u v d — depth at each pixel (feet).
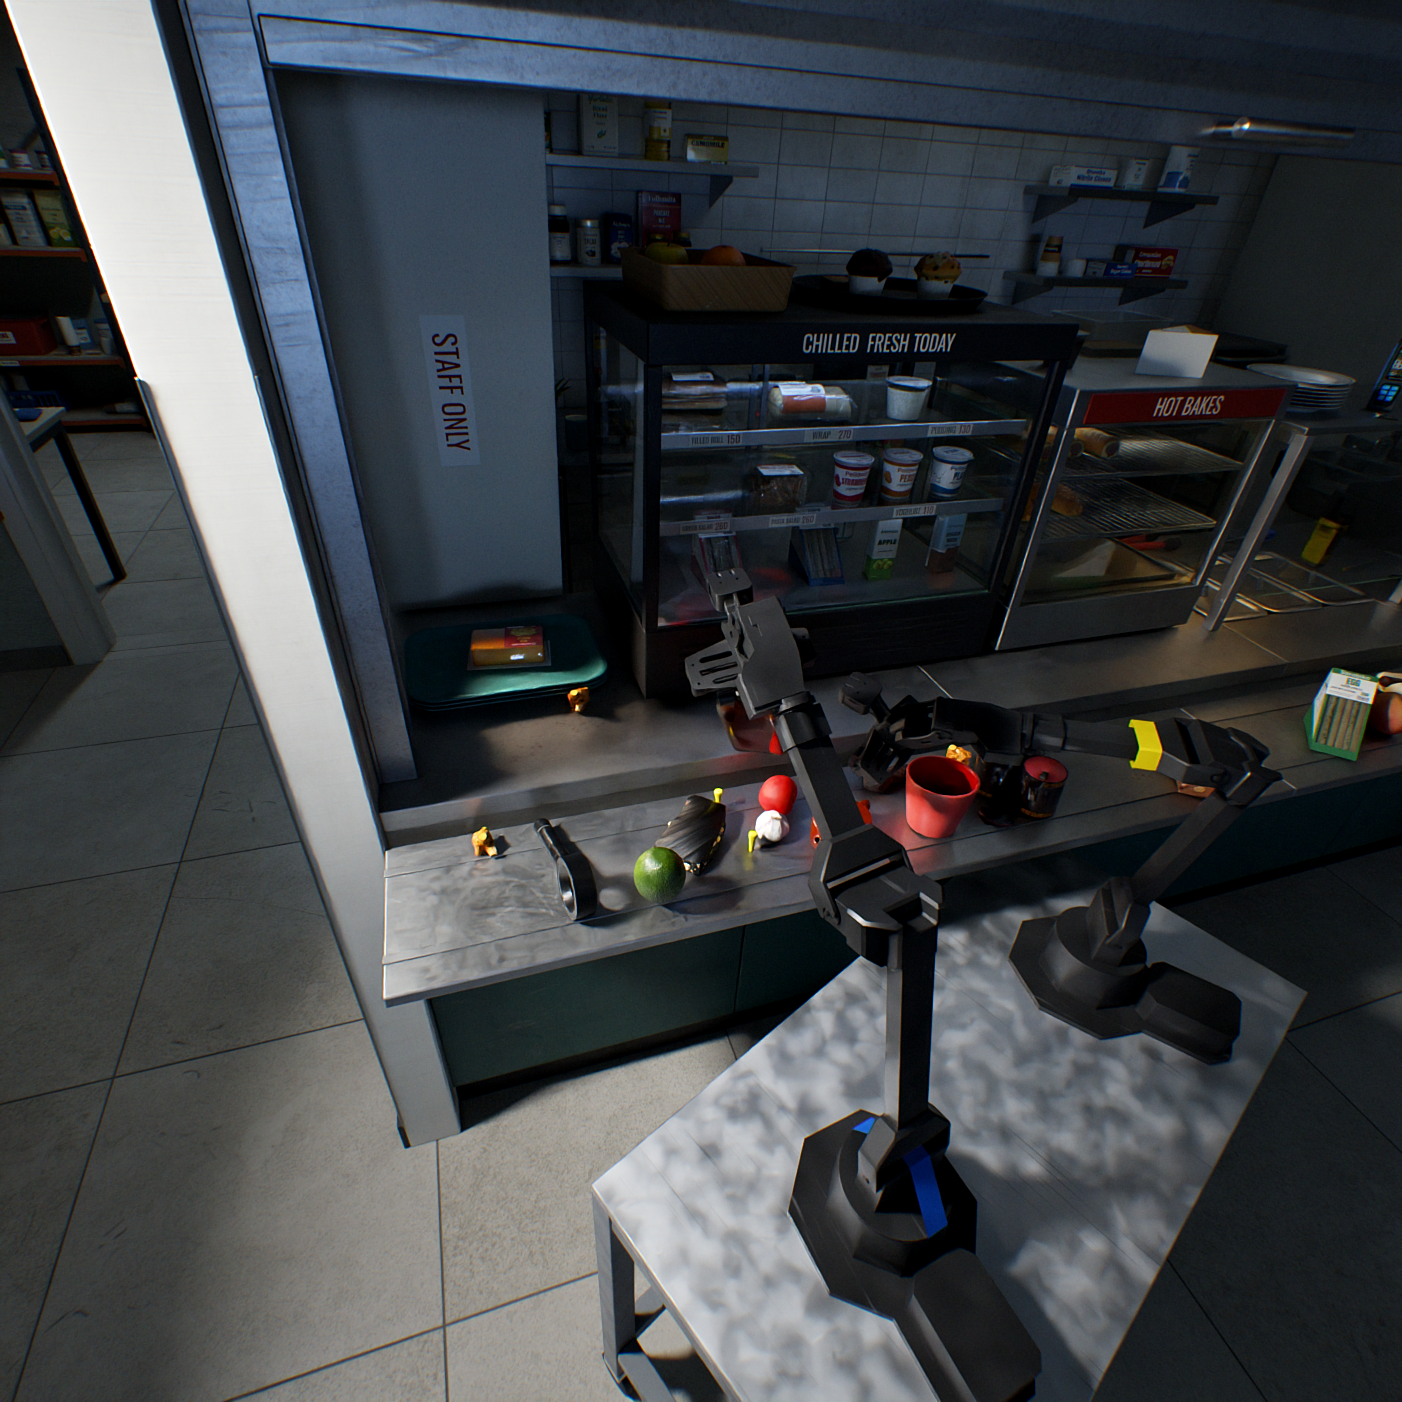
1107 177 9.626
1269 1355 4.433
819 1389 2.429
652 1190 2.882
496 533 5.004
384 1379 4.157
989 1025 3.522
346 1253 4.627
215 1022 5.812
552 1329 4.373
